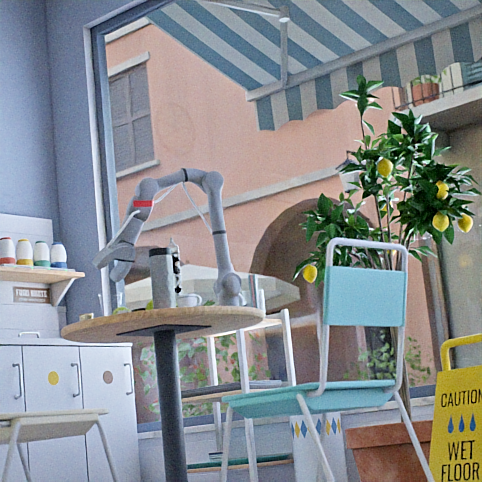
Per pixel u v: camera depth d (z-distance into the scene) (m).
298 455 4.357
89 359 5.097
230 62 6.742
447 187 3.748
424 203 3.799
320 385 2.852
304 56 6.595
